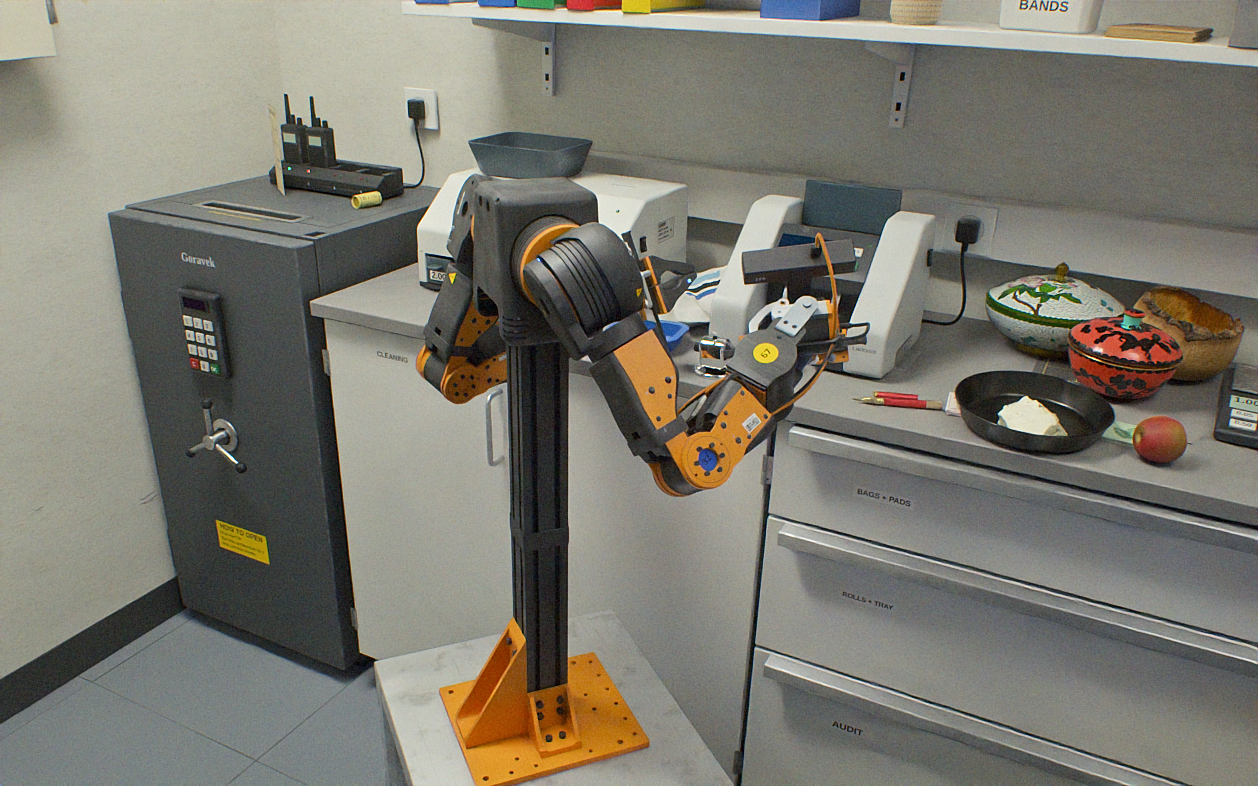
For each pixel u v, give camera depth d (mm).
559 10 1699
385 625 2126
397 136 2313
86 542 2219
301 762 2048
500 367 1379
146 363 2155
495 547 1886
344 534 2130
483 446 1804
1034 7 1426
